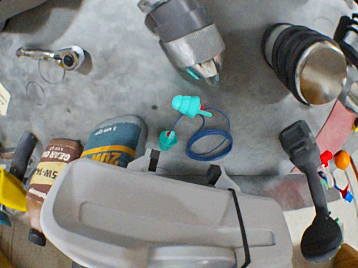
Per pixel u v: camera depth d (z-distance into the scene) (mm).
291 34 71
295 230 285
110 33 114
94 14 88
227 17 100
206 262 66
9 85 121
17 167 198
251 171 360
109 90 182
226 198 115
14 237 246
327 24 56
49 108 193
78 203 74
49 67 129
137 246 65
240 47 128
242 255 78
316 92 82
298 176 365
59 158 236
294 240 271
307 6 52
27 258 220
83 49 123
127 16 99
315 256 92
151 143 281
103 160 171
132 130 202
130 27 111
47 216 54
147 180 107
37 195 186
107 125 212
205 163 334
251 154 299
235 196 118
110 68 154
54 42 100
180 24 80
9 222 207
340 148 250
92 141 201
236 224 98
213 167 162
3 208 203
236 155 304
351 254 144
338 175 357
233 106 203
